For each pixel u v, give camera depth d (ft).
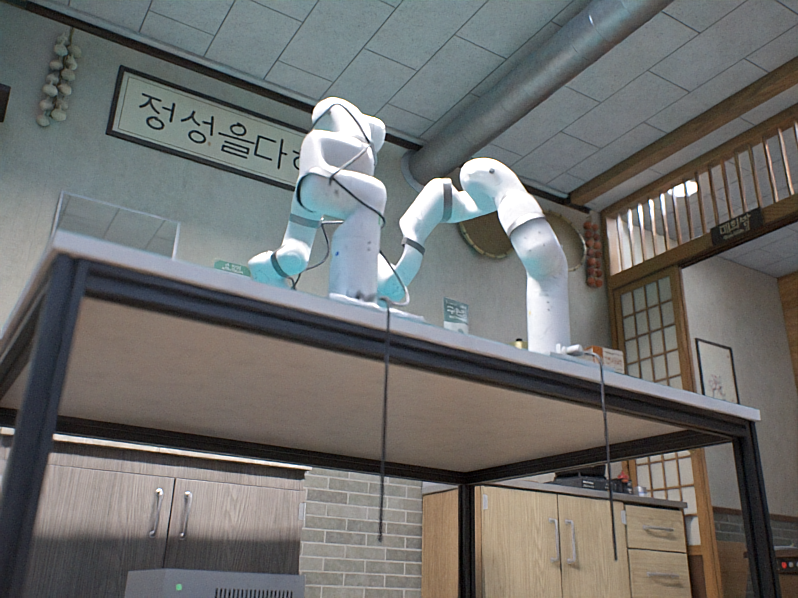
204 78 11.885
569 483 11.748
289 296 4.137
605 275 15.448
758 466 6.138
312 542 10.420
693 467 12.541
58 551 7.399
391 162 13.373
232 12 10.819
